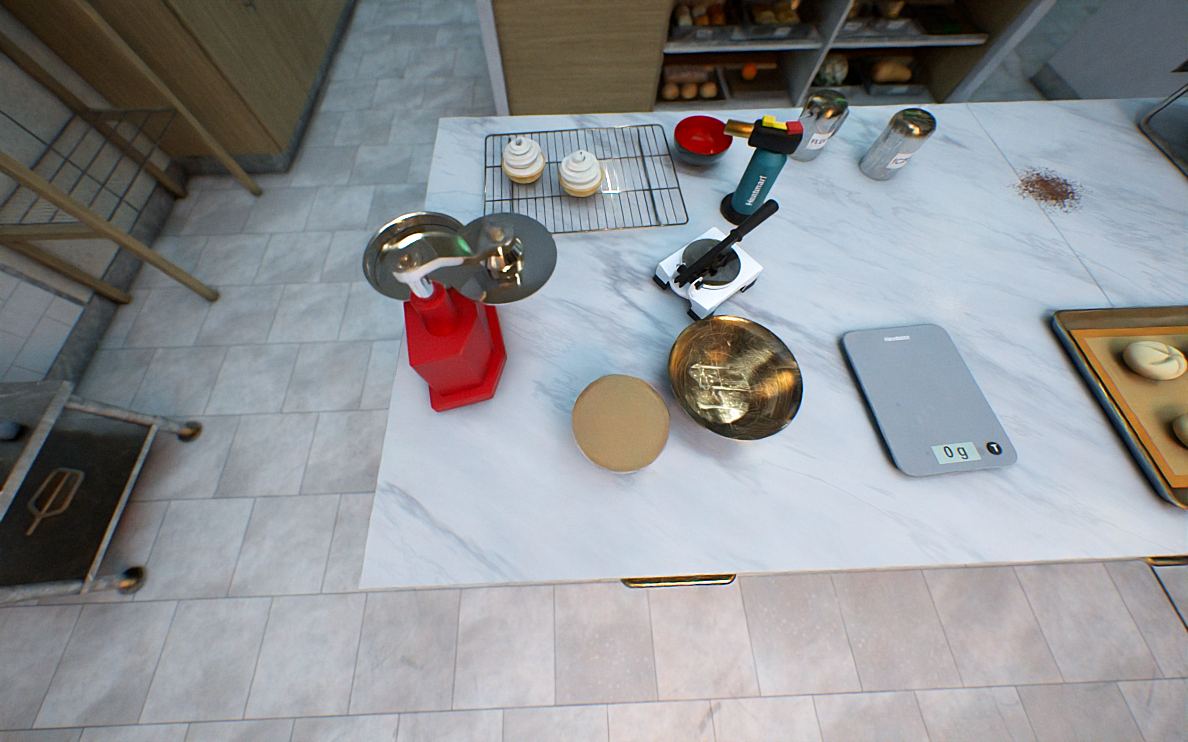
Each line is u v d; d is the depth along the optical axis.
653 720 1.094
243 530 1.307
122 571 1.258
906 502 0.519
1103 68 2.008
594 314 0.645
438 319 0.441
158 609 1.213
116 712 1.108
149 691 1.127
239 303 1.690
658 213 0.738
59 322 1.484
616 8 1.580
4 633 1.189
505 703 1.112
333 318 1.655
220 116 1.742
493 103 2.264
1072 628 1.180
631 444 0.475
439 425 0.566
